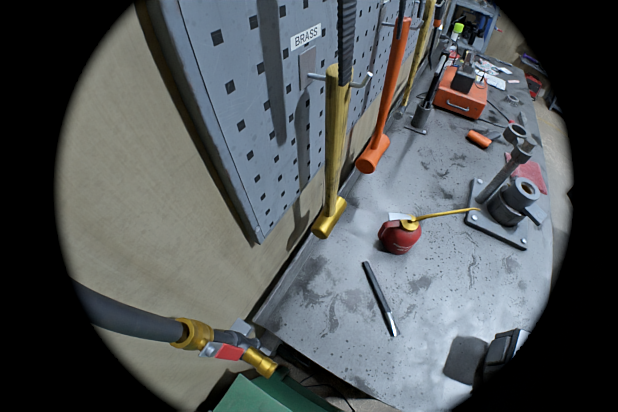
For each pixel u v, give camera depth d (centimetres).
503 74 144.0
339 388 110.5
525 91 131.0
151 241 18.9
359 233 69.4
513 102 117.1
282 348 74.0
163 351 26.3
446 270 62.1
